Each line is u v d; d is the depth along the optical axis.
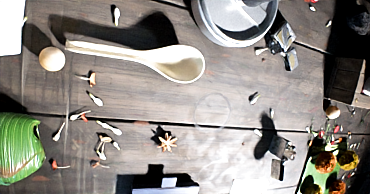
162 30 0.270
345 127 0.471
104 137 0.277
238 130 0.356
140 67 0.273
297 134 0.412
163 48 0.252
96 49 0.233
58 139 0.261
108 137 0.278
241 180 0.388
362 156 0.550
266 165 0.404
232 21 0.271
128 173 0.307
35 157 0.232
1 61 0.216
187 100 0.309
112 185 0.303
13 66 0.222
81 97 0.258
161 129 0.306
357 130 0.499
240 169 0.382
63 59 0.223
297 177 0.452
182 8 0.272
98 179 0.293
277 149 0.372
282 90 0.367
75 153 0.273
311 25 0.353
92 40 0.245
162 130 0.307
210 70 0.309
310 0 0.336
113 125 0.281
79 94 0.256
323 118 0.430
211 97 0.321
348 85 0.364
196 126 0.327
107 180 0.299
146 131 0.299
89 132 0.272
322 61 0.385
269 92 0.358
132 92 0.278
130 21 0.254
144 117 0.293
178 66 0.273
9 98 0.229
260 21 0.283
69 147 0.268
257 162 0.392
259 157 0.391
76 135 0.267
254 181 0.401
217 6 0.259
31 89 0.235
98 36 0.247
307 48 0.363
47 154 0.260
